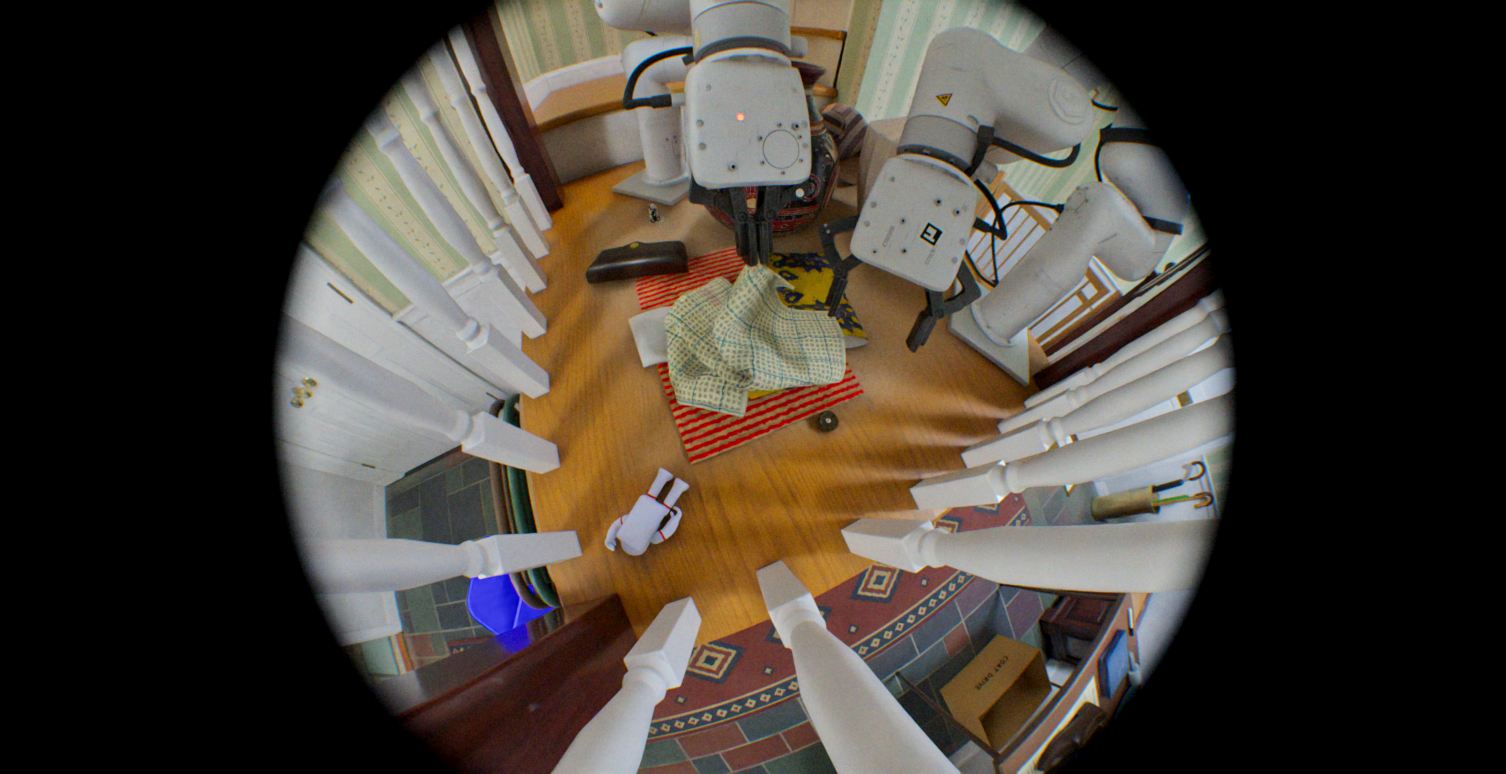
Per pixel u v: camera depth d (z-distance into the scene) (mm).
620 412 332
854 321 388
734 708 821
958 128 125
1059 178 914
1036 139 110
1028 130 108
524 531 340
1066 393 240
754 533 291
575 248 447
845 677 69
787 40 106
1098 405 148
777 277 274
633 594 254
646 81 307
